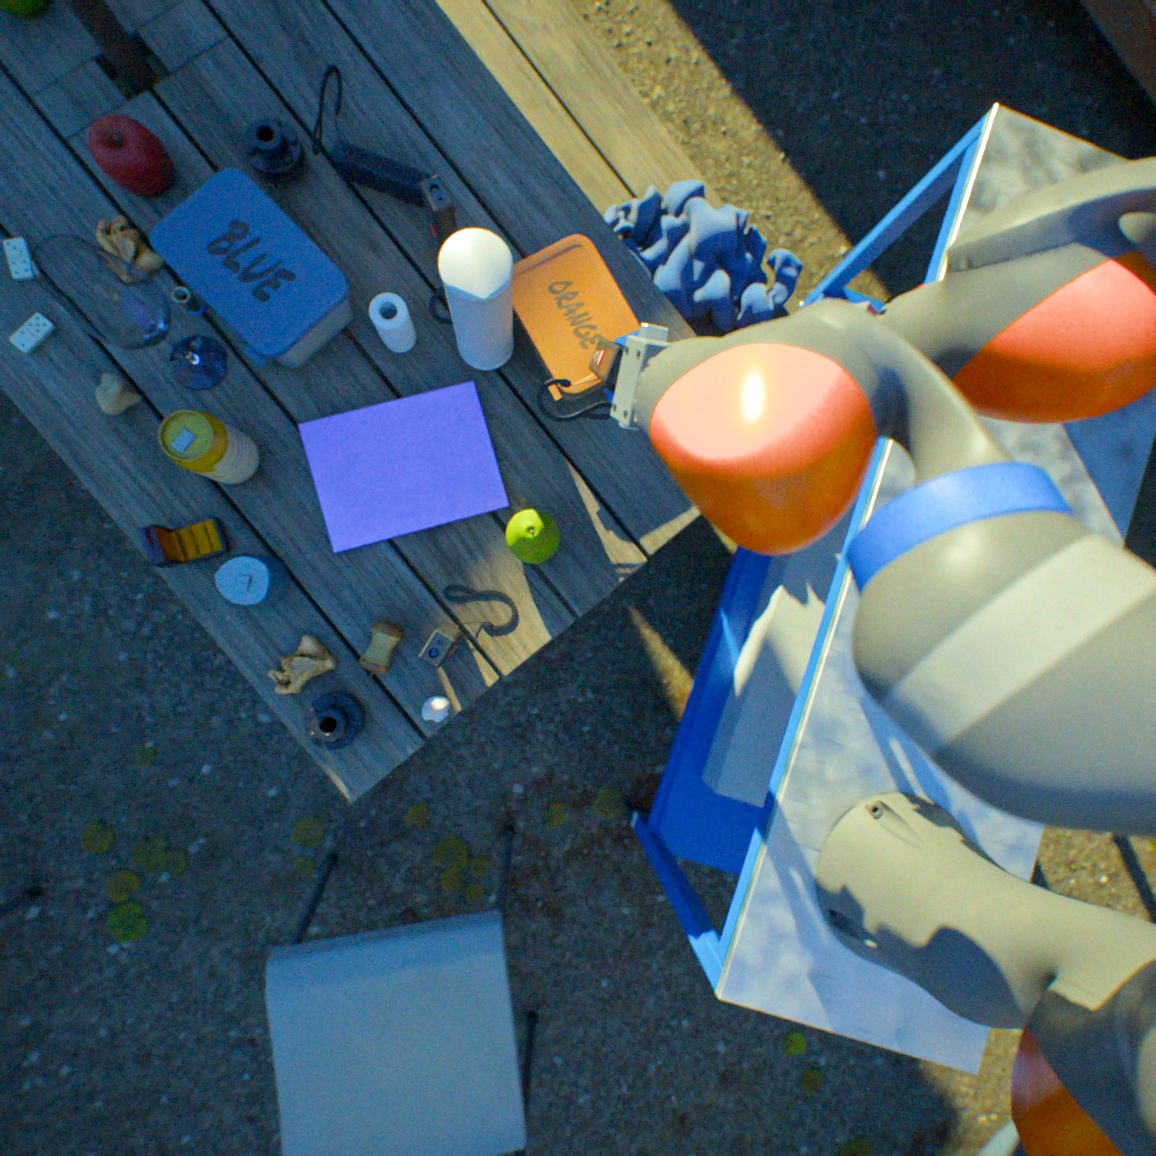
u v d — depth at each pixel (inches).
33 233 29.90
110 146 28.12
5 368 29.56
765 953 33.57
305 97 31.44
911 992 34.35
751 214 64.88
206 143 30.87
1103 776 9.90
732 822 53.62
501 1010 42.71
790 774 34.05
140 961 56.40
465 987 42.41
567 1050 60.05
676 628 62.56
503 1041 42.77
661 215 45.42
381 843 58.68
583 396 32.16
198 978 56.85
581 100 45.90
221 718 57.73
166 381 30.29
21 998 55.32
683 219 43.40
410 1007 42.02
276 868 57.85
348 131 31.61
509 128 32.48
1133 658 9.72
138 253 29.99
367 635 30.87
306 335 28.45
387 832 59.00
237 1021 57.07
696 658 62.67
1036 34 68.99
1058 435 36.42
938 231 67.03
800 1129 62.16
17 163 29.93
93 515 57.24
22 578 56.44
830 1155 62.39
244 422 30.60
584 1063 60.18
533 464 32.02
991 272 17.21
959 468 12.75
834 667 34.52
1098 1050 16.92
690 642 62.66
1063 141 37.08
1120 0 60.13
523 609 31.72
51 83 30.26
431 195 27.14
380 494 30.78
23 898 54.07
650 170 46.28
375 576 31.01
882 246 48.73
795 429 13.35
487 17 45.38
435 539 31.38
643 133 46.32
